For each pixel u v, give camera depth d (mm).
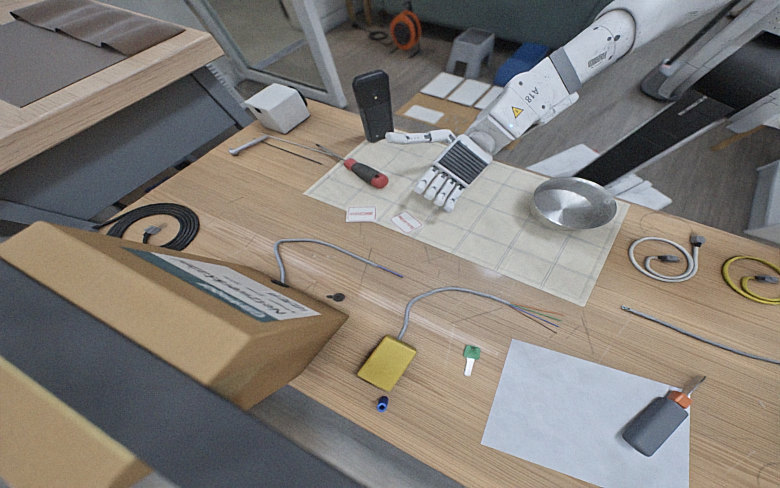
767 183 1282
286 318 174
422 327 304
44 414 105
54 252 137
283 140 437
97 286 129
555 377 280
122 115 377
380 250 348
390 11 1842
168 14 1264
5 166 301
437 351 292
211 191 393
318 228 364
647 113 1573
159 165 457
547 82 303
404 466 259
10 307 123
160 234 361
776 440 255
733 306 313
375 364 264
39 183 352
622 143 560
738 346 293
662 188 1321
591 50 304
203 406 105
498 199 384
